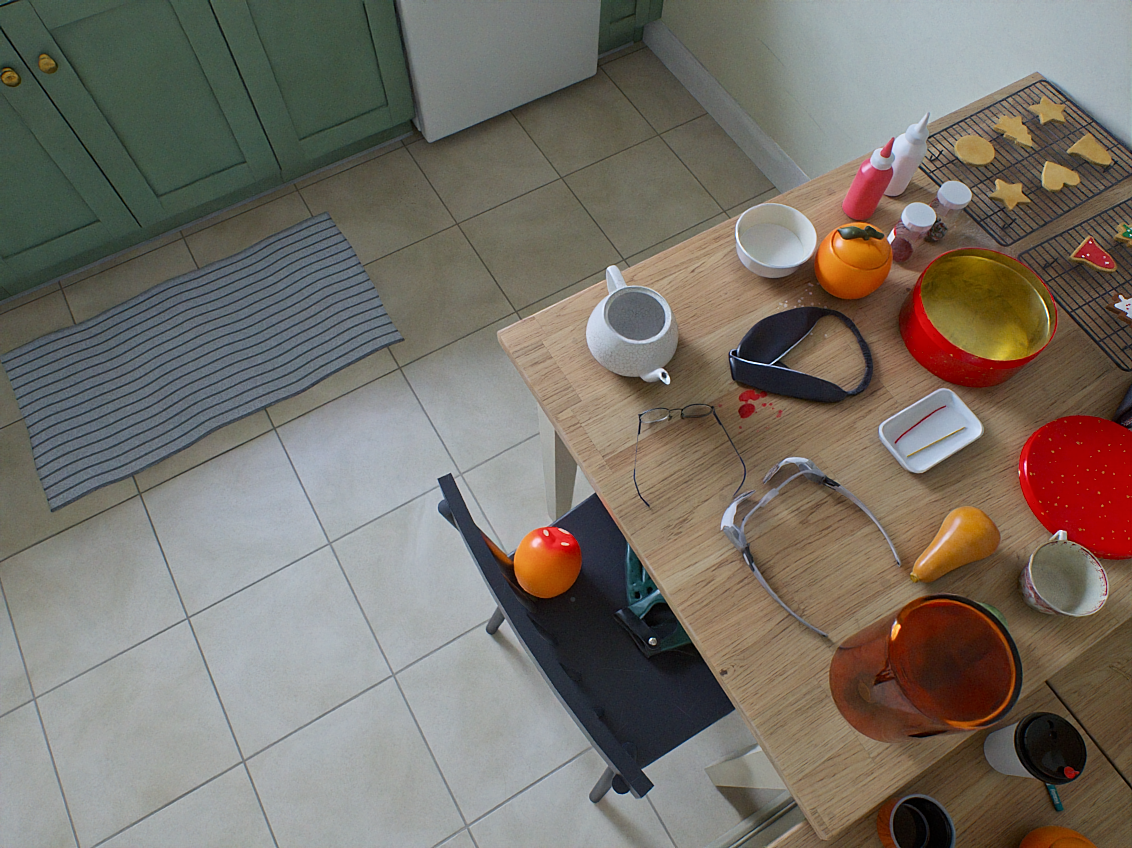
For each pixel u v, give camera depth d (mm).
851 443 1081
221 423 1903
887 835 1097
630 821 1551
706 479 1056
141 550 1772
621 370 1083
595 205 2213
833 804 889
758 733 921
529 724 1626
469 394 1952
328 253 2123
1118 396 1118
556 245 2151
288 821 1543
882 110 1789
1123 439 1072
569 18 2143
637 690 1226
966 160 1270
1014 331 1159
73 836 1526
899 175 1225
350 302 2056
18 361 1969
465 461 1875
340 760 1592
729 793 1575
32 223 1851
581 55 2276
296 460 1871
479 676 1665
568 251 2143
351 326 2025
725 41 2166
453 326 2036
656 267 1204
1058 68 1387
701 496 1045
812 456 1072
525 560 1215
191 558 1766
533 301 2072
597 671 1238
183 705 1632
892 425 1088
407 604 1728
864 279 1109
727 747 1611
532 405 1941
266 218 2179
